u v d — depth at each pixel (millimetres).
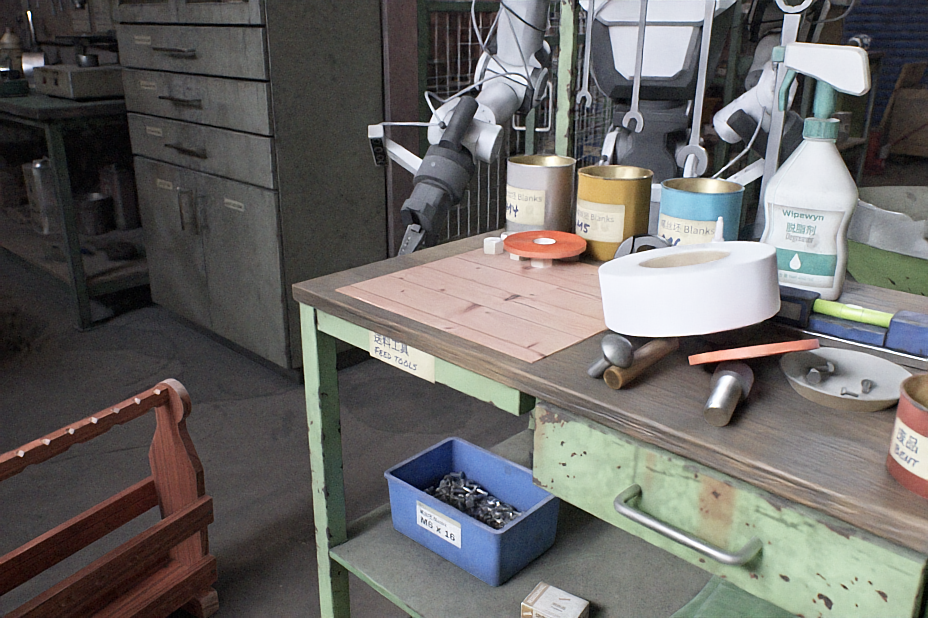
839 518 530
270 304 2442
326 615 1082
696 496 606
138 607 1439
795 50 832
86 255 3257
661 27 1311
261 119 2233
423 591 959
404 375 2605
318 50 2270
